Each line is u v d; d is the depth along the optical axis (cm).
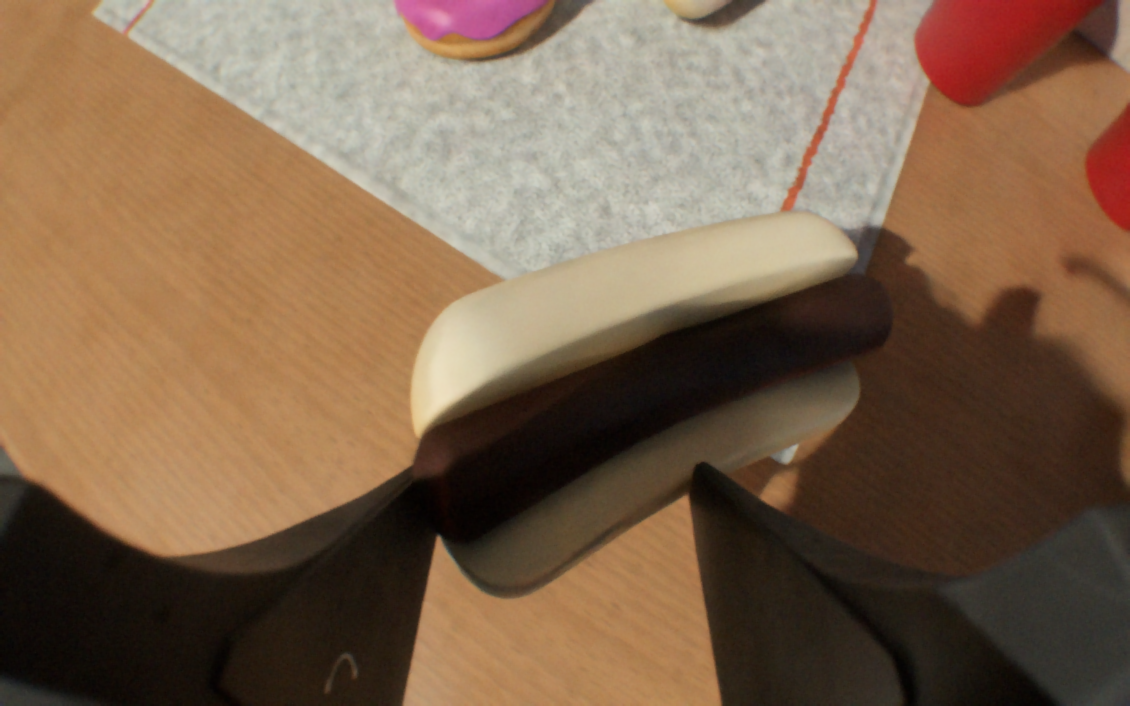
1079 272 29.5
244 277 29.7
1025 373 27.9
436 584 25.5
